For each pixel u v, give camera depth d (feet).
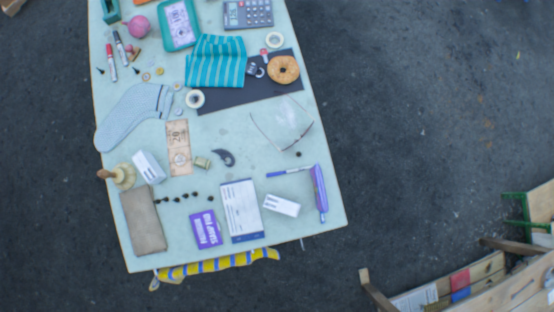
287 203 2.787
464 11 6.066
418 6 6.061
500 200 5.647
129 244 3.037
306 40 5.968
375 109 5.834
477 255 5.540
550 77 5.929
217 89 3.173
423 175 5.711
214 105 3.157
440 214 5.635
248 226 3.033
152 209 3.034
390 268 5.544
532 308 3.215
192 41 3.225
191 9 3.264
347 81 5.887
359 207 5.661
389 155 5.750
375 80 5.889
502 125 5.804
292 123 3.149
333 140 5.780
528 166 5.713
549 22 6.098
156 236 3.008
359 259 5.568
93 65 3.226
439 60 5.937
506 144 5.763
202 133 3.144
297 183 3.095
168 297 5.503
